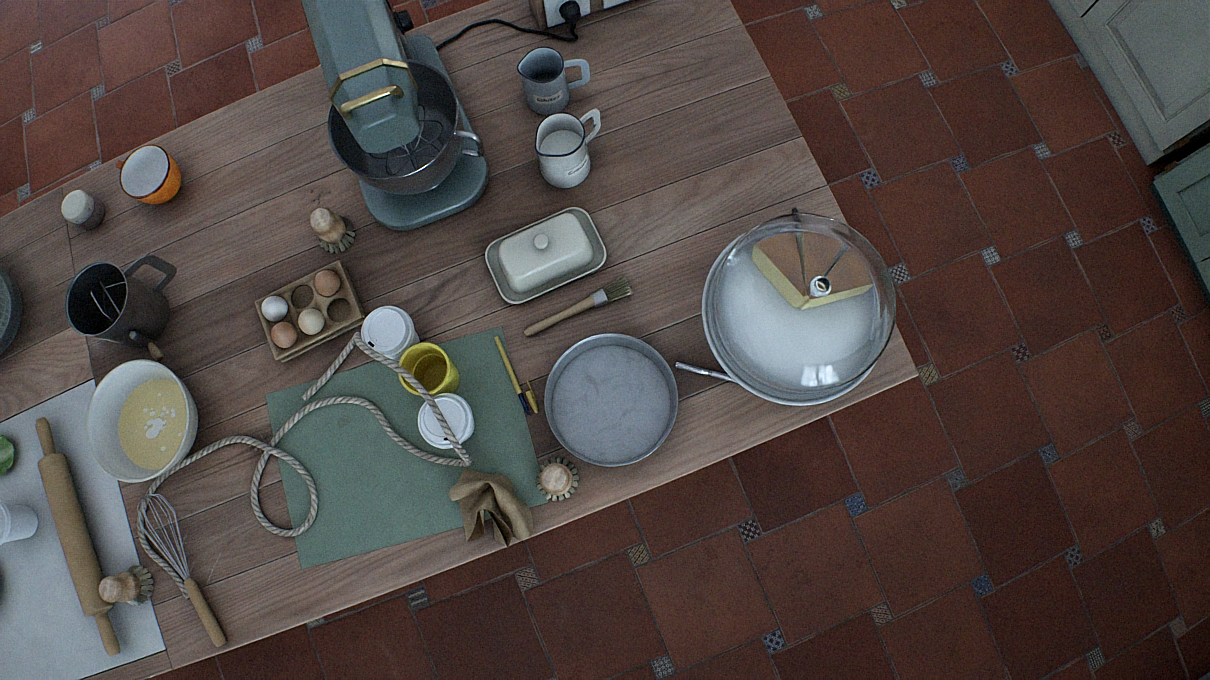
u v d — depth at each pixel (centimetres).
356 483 114.3
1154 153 218.0
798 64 230.3
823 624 196.5
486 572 200.0
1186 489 202.3
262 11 236.7
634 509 203.2
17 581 110.8
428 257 121.7
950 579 198.5
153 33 236.1
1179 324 212.8
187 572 109.2
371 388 117.3
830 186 221.8
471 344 118.6
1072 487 203.1
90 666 108.1
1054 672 192.6
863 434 206.8
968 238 218.4
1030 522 201.3
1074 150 224.6
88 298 112.2
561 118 115.3
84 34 237.1
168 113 229.3
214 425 116.5
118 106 230.4
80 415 116.7
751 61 128.7
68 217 117.8
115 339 110.7
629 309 119.7
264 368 118.1
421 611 197.9
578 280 120.7
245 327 119.5
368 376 117.7
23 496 113.8
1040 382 209.4
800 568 199.6
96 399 108.4
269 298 114.4
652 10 130.9
